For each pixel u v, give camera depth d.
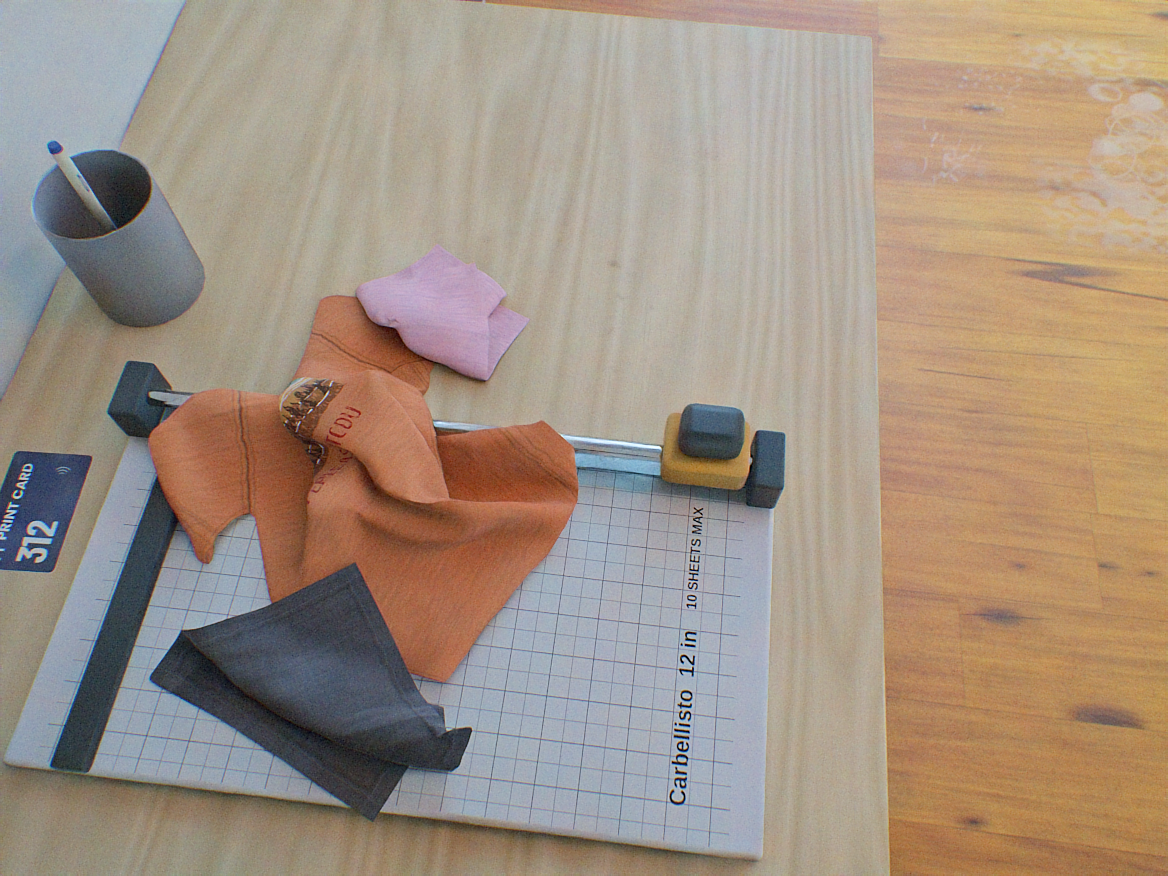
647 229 0.759
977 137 2.023
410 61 0.843
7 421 0.676
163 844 0.551
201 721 0.564
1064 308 1.823
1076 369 1.761
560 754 0.557
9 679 0.593
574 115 0.815
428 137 0.802
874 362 0.703
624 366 0.700
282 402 0.620
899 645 1.523
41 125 0.699
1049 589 1.567
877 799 0.564
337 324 0.697
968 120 2.045
